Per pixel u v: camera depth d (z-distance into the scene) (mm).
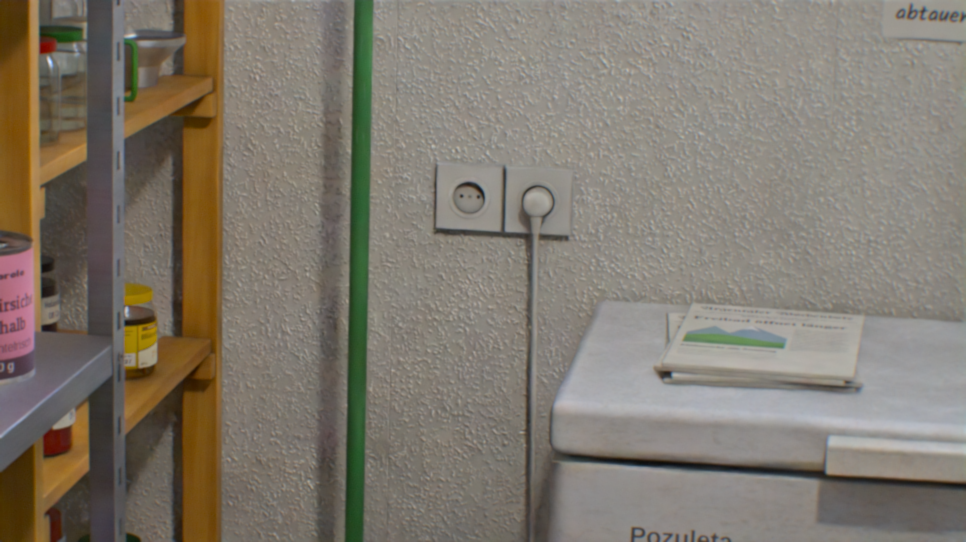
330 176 3016
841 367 2516
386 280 3031
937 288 2900
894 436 2384
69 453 2549
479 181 2969
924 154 2870
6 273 2069
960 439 2372
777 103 2891
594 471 2454
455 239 3003
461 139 2975
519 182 2960
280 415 3095
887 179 2885
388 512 3095
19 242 2117
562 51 2928
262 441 3107
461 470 3064
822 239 2915
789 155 2902
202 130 2993
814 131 2890
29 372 2113
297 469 3106
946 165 2867
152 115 2715
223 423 3112
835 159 2892
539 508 3055
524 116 2954
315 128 3007
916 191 2881
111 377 2275
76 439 2600
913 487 2395
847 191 2897
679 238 2949
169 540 3161
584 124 2942
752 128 2904
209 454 3081
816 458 2403
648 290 2970
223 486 3130
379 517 3099
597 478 2455
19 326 2089
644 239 2958
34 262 2308
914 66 2850
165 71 3028
